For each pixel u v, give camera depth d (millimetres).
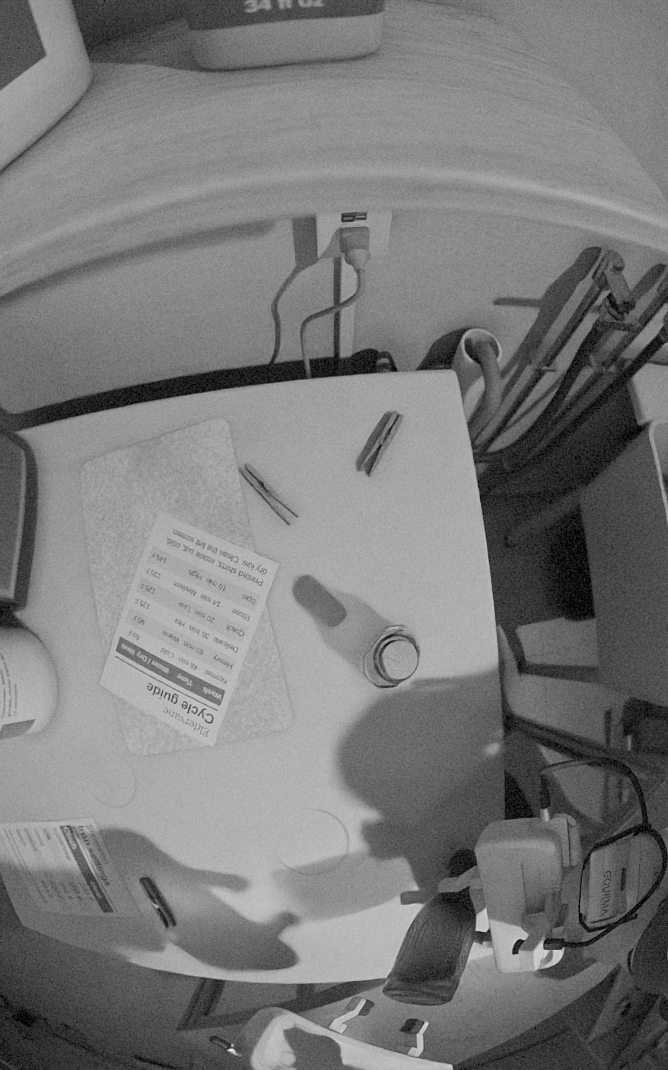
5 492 420
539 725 1146
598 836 545
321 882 424
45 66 94
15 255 116
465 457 518
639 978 128
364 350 683
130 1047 958
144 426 529
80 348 566
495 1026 426
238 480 511
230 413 530
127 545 497
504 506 1514
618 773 700
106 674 468
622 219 123
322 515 506
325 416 528
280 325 603
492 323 625
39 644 462
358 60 136
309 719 464
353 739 459
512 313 600
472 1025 433
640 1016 491
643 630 699
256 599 485
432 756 454
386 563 495
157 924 404
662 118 219
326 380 537
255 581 488
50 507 510
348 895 420
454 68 136
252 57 125
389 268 510
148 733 456
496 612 1446
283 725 460
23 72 86
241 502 506
